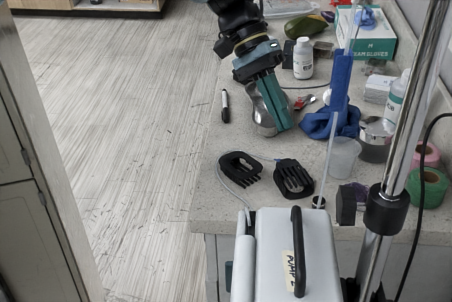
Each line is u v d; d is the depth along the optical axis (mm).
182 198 2117
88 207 2084
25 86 841
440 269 805
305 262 431
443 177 769
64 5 3793
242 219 492
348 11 1330
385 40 1183
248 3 725
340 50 408
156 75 3086
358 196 782
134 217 2027
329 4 1557
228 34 756
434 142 917
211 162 890
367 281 438
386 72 1167
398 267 811
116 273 1789
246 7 722
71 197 1116
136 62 3244
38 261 937
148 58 3292
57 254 943
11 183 812
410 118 324
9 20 835
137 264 1821
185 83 2991
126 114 2703
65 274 985
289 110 970
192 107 2753
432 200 762
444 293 846
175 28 3719
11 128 746
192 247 1882
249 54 746
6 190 814
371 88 1032
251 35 732
